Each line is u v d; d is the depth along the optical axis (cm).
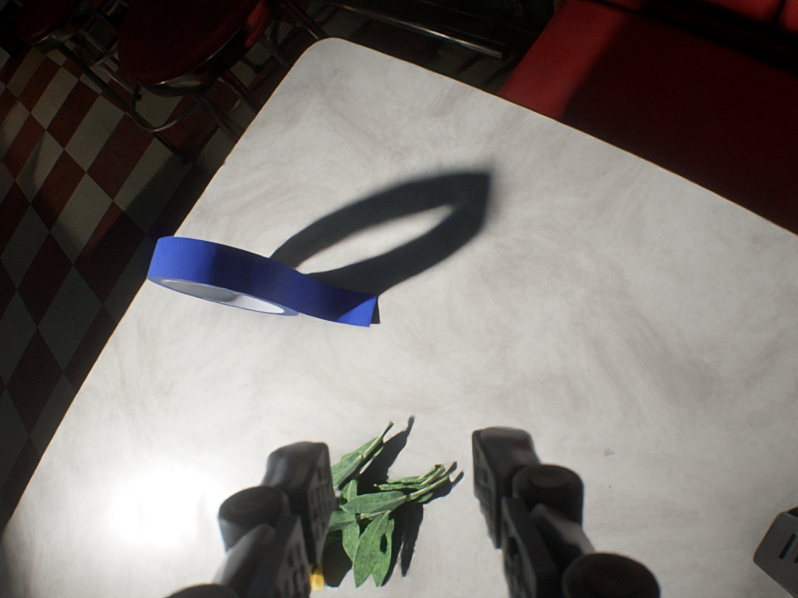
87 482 37.3
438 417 27.8
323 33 87.4
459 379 27.9
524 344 27.0
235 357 34.3
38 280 177.6
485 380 27.4
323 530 9.3
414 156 32.8
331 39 38.9
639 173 26.9
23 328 174.4
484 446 9.8
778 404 21.5
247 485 31.4
